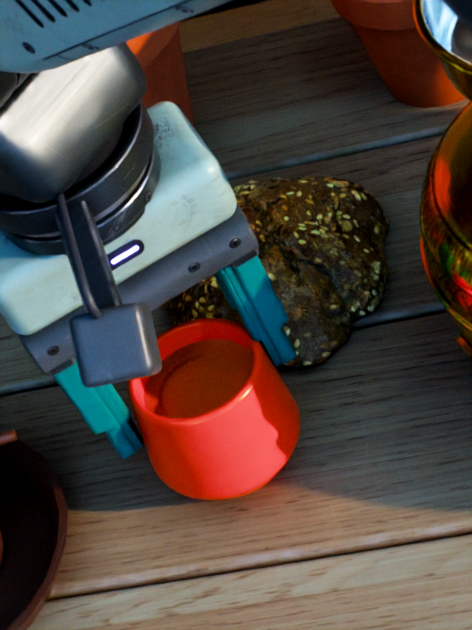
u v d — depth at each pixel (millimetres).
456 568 600
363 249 715
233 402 612
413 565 607
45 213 519
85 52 411
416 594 597
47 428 719
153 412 636
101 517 672
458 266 561
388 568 610
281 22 977
